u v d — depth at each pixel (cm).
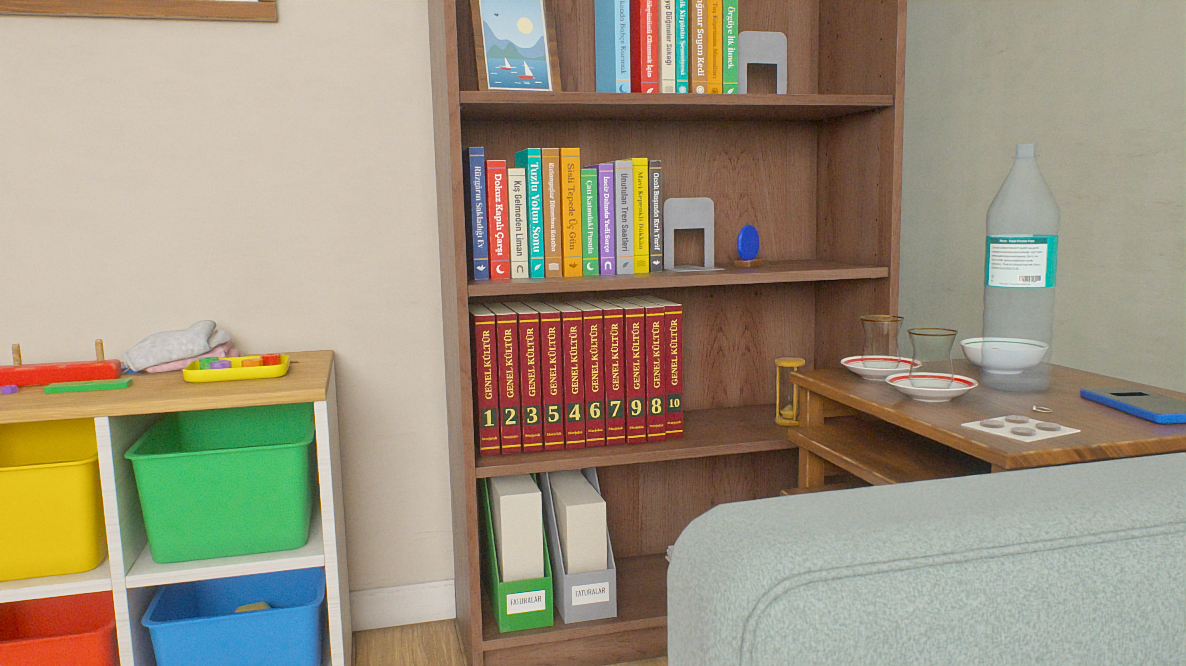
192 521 130.4
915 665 56.6
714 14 158.0
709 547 60.6
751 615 55.0
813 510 62.9
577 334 155.1
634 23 158.8
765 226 184.2
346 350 168.8
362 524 174.1
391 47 163.3
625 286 150.0
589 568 158.8
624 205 157.3
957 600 57.2
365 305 168.5
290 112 160.6
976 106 161.9
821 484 129.8
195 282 160.5
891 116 158.4
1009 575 58.4
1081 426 99.5
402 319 170.5
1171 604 60.8
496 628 156.4
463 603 163.2
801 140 183.6
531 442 156.4
